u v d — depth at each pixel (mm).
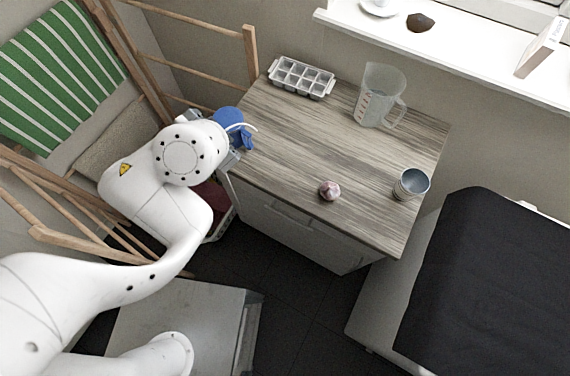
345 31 761
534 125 748
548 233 743
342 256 1081
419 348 653
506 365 625
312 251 1290
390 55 788
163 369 533
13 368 181
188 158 309
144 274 265
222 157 383
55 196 1230
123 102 1321
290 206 877
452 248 740
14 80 833
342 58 879
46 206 1213
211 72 1318
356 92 928
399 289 971
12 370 181
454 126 881
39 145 988
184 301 714
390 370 1377
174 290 724
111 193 314
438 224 849
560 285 692
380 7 764
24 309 193
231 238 1629
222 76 1300
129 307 708
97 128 1260
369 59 833
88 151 1207
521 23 733
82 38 948
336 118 887
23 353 186
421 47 717
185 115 437
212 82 1388
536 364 627
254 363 1387
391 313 934
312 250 1272
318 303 1495
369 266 1570
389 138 858
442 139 857
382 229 747
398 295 953
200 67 1330
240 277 1545
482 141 875
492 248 726
